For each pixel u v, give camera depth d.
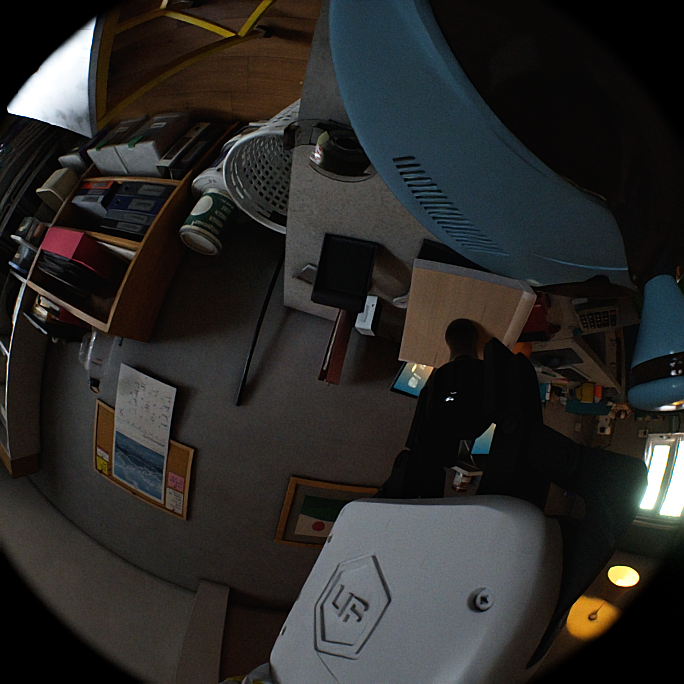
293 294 0.748
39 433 0.440
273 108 0.637
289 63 0.417
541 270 0.105
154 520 0.623
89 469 0.561
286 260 0.522
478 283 0.115
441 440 0.104
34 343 0.455
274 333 0.906
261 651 0.295
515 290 0.107
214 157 0.700
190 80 0.422
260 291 0.917
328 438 0.891
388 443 0.944
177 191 0.598
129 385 0.692
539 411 0.061
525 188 0.060
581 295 0.107
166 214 0.601
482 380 0.082
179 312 0.823
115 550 0.470
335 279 0.402
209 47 0.178
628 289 0.067
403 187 0.098
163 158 0.559
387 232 0.337
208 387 0.812
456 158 0.066
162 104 0.509
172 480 0.692
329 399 0.917
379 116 0.062
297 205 0.324
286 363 0.899
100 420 0.635
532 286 0.135
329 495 0.841
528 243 0.089
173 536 0.630
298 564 0.748
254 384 0.858
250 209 0.628
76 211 0.532
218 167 0.597
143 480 0.647
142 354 0.756
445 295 0.128
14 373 0.301
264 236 0.954
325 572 0.057
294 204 0.323
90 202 0.500
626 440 0.990
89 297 0.678
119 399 0.673
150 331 0.748
